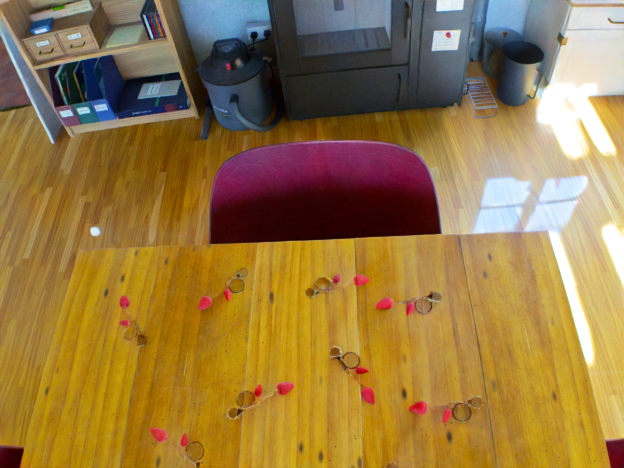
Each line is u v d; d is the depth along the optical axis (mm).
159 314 833
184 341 798
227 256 891
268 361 764
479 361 726
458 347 744
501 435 657
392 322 781
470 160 1973
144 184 2084
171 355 785
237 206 1068
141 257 910
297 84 1982
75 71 2053
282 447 682
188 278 871
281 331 792
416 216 1044
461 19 1749
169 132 2271
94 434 715
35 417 737
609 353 1434
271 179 1053
